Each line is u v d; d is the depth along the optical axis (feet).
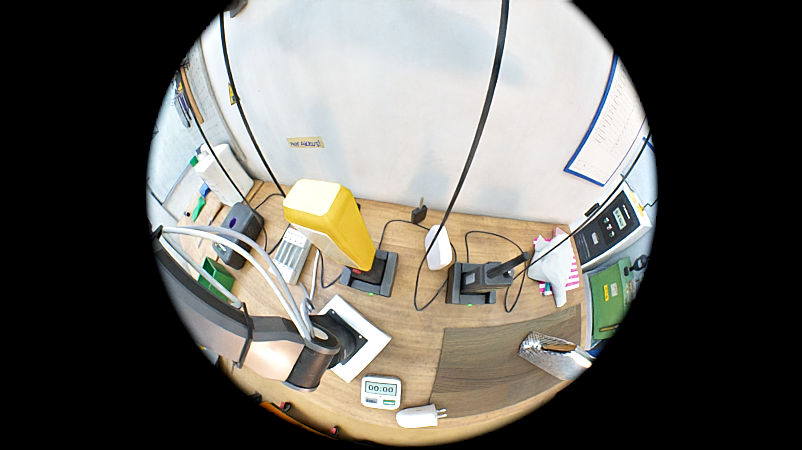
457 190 0.369
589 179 0.627
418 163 0.972
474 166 0.896
